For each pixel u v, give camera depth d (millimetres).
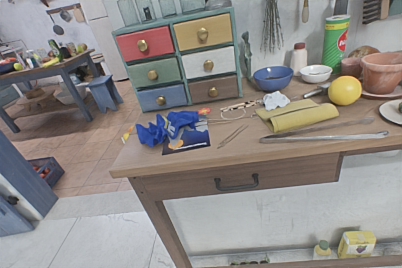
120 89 3709
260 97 711
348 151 516
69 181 1831
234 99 735
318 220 918
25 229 1419
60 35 4299
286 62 866
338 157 506
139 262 1139
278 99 646
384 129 471
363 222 916
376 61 602
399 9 724
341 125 498
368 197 830
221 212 908
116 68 3960
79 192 1690
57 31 4204
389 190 806
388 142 463
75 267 1182
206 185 568
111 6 771
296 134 508
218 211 904
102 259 1191
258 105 669
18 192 1376
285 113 545
